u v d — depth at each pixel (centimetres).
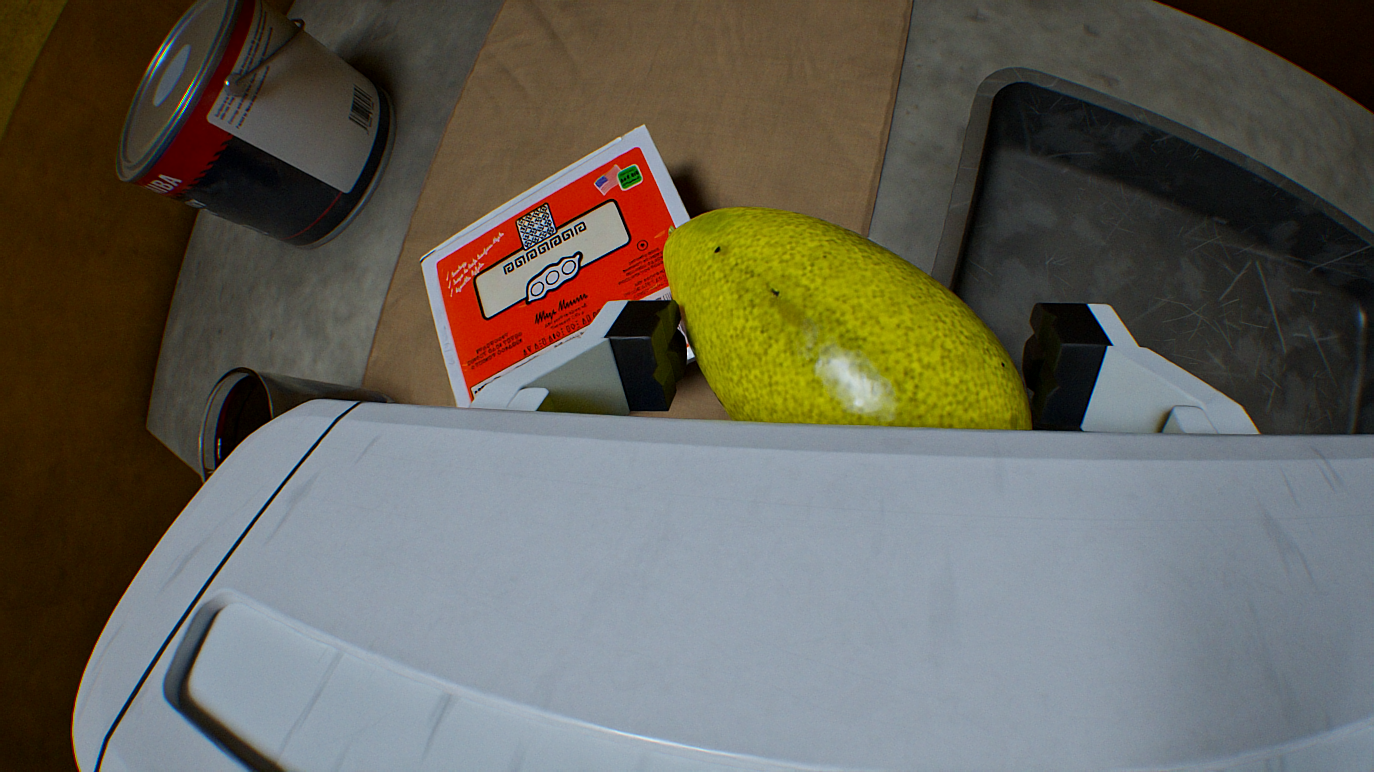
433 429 7.0
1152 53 23.9
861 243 10.0
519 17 34.3
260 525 5.9
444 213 33.4
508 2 34.9
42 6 18.1
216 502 6.4
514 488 5.9
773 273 9.8
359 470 6.5
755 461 5.7
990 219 25.2
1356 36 54.0
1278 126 21.3
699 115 29.8
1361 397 18.2
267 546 5.6
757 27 29.7
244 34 22.0
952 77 26.7
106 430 37.8
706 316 10.7
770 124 28.7
